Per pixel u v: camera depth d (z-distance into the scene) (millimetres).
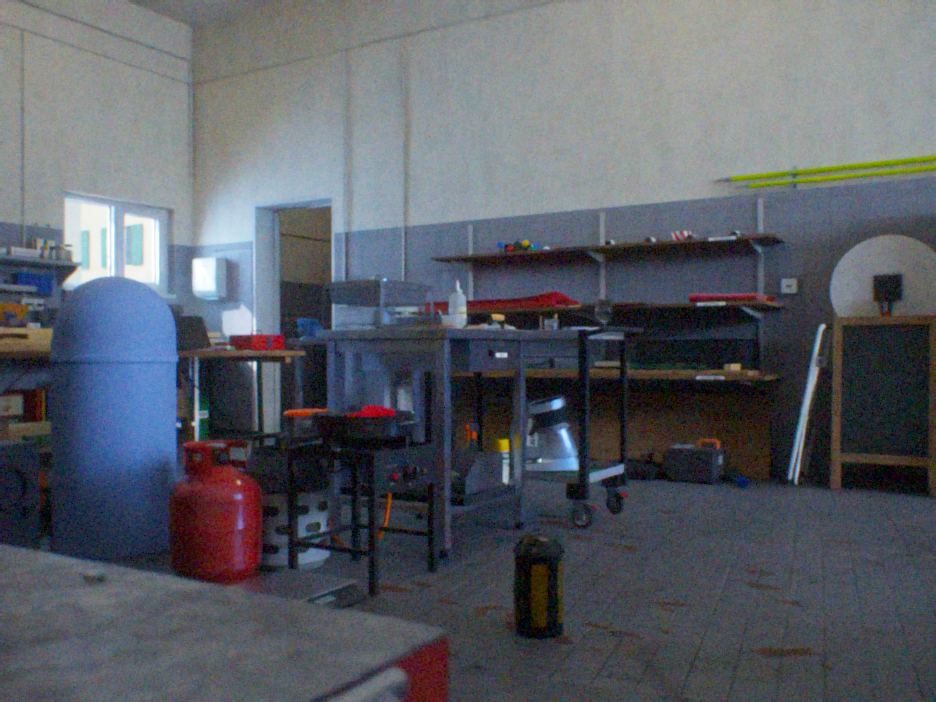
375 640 639
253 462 3069
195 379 7189
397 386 6370
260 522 2870
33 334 4179
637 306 5247
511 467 4124
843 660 2159
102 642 637
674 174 5710
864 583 2873
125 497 3266
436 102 6663
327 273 9654
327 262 9654
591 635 2356
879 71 5082
